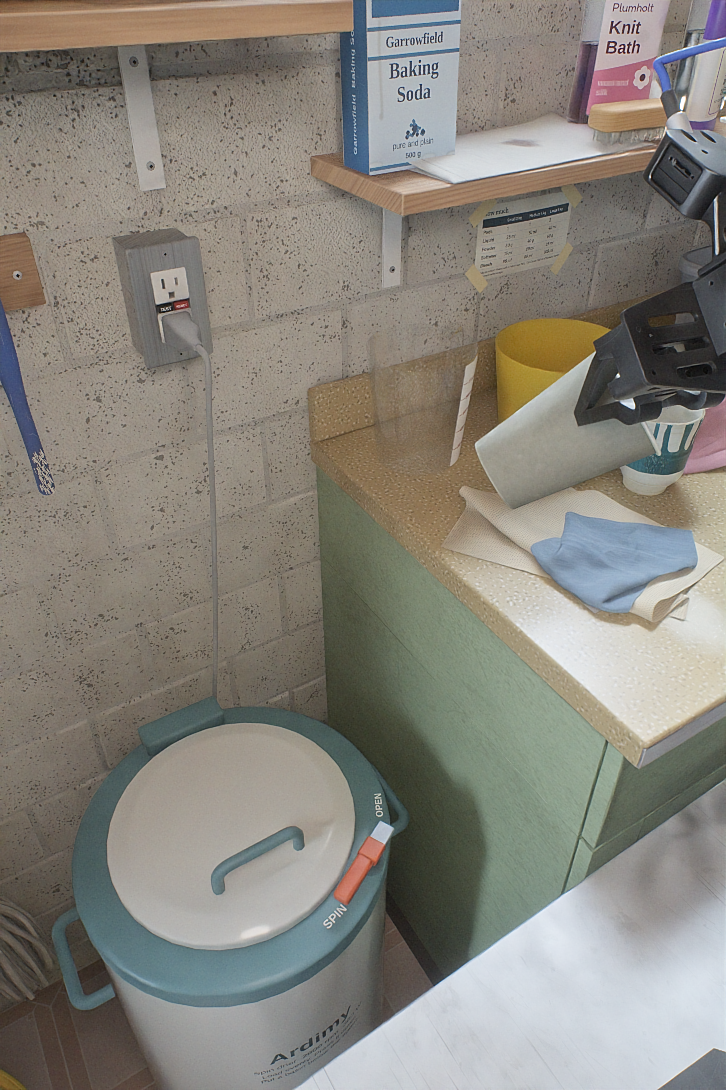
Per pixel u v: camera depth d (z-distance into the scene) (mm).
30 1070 1210
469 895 1032
